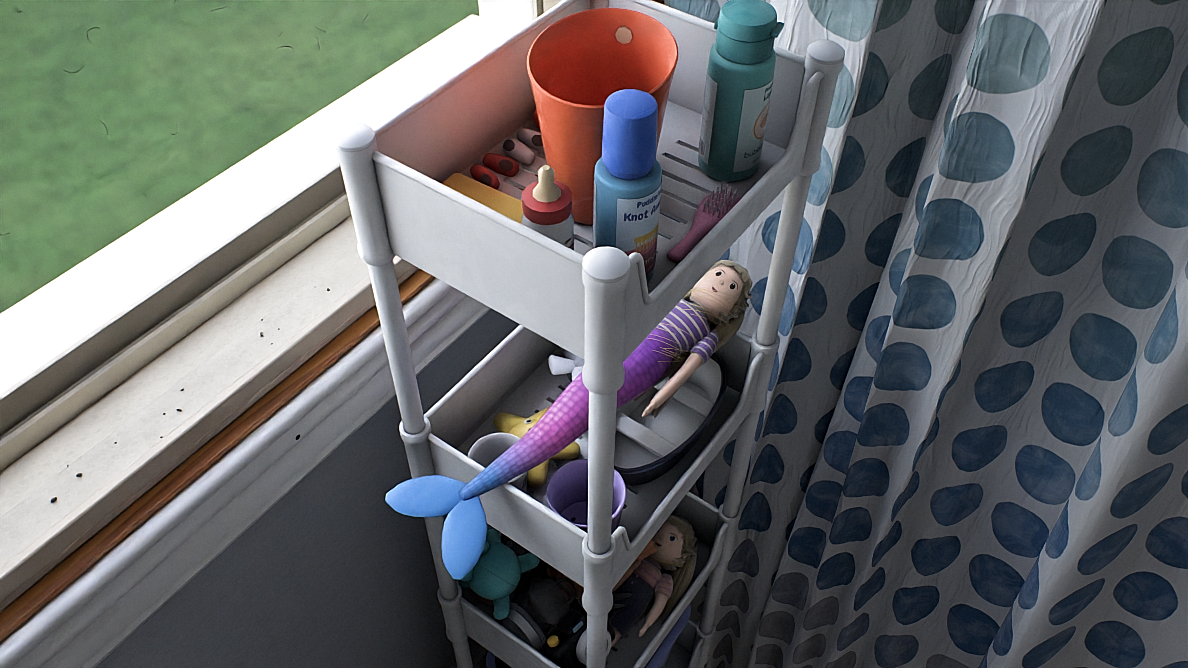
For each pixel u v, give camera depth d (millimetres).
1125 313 778
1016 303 817
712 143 617
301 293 733
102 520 613
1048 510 907
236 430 670
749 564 1171
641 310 526
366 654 979
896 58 781
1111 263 776
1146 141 726
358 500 833
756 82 578
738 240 965
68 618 591
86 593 596
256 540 736
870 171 847
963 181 751
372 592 930
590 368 518
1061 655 965
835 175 807
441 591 914
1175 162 705
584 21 589
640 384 750
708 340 780
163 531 628
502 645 935
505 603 909
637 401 830
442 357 843
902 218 856
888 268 876
